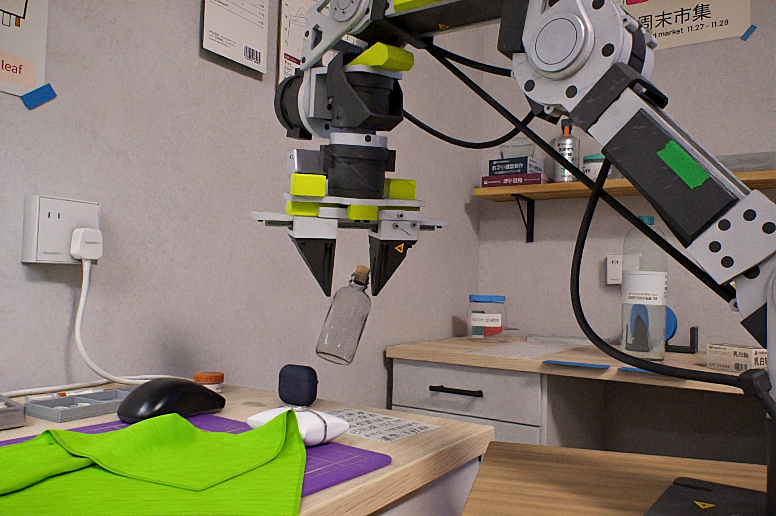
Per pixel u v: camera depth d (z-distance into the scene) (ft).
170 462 1.645
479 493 1.423
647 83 1.374
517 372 4.419
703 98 5.500
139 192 3.125
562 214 6.120
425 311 5.607
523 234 6.323
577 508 1.344
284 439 1.768
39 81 2.699
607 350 1.409
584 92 1.410
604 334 5.856
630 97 1.338
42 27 2.708
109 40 2.983
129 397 2.140
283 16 3.927
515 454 1.761
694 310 5.460
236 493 1.433
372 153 1.985
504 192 5.892
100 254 2.757
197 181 3.432
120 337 3.039
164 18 3.246
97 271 2.936
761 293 1.155
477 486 1.472
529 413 4.359
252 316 3.790
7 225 2.596
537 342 5.647
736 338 5.280
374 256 2.136
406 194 2.173
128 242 3.074
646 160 1.293
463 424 2.268
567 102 1.437
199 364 3.449
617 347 5.411
